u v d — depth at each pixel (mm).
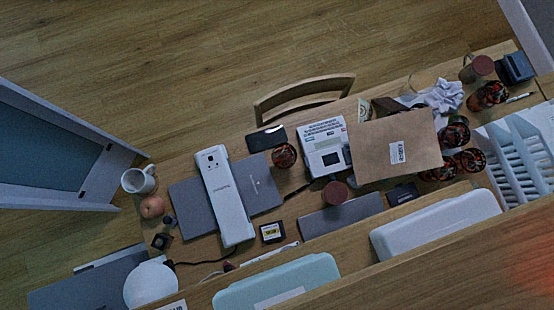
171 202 1089
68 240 1769
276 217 1089
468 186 615
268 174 1090
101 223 1789
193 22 2021
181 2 2044
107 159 1562
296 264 476
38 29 1989
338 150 1064
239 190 1080
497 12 2085
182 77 1954
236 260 1061
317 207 1098
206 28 2016
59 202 1308
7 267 1737
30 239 1766
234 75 1964
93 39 1985
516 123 938
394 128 1015
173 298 567
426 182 1122
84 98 1916
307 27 2034
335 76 1115
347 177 1099
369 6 2071
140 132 1887
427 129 1029
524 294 255
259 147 1121
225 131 1900
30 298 1041
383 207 1081
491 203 495
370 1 2077
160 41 1993
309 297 255
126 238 1778
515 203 1052
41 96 1912
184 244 1066
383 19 2056
